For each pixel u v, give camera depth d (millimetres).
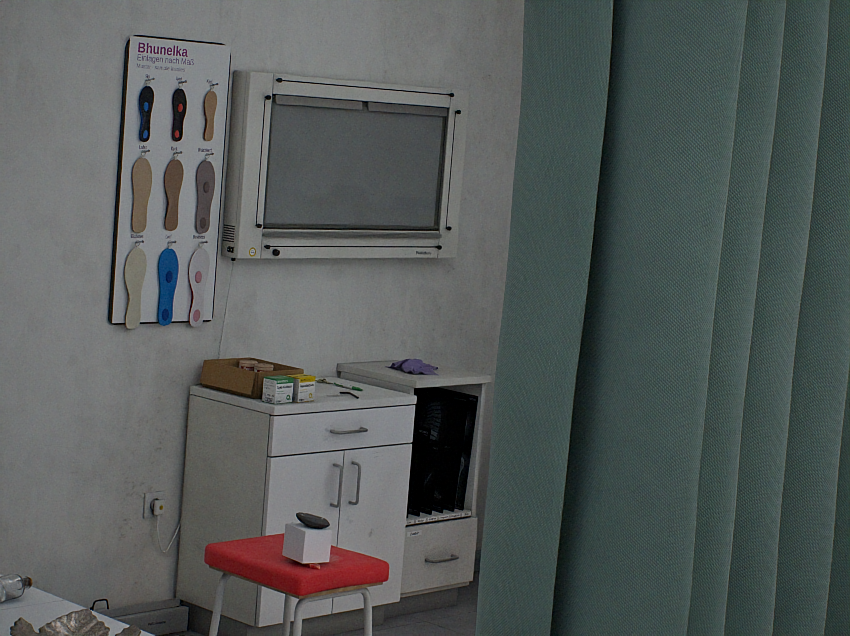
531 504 1654
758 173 1630
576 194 1626
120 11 5793
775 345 1688
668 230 1589
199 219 6085
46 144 5667
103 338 5910
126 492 6054
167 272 6019
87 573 5987
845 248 1740
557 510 1638
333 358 6622
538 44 1651
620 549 1627
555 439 1638
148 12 5867
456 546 6634
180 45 5951
